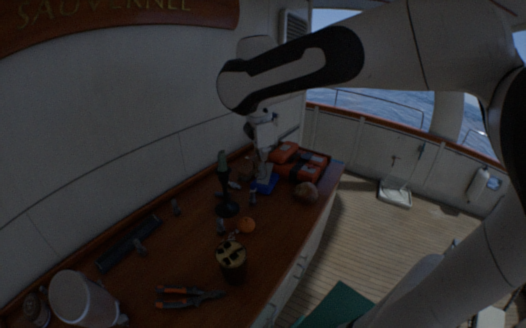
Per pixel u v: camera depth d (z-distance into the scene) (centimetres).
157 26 46.2
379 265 134.0
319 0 140.5
